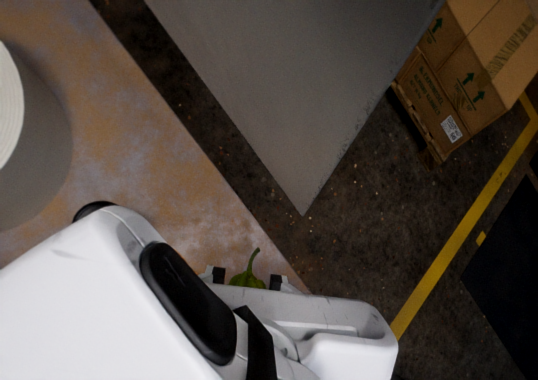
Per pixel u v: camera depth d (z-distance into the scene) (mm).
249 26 156
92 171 449
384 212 1447
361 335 176
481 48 1040
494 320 1632
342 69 122
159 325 59
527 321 1720
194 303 73
